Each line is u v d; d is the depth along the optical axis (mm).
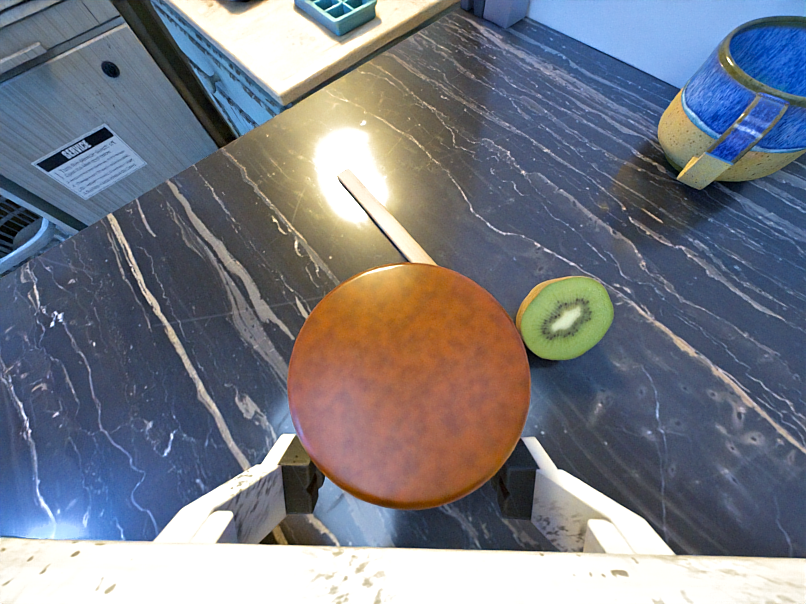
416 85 337
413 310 80
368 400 72
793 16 211
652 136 282
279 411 215
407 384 73
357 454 68
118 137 813
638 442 190
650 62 307
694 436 188
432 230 262
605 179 268
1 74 625
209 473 203
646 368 206
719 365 203
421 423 69
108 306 260
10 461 217
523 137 294
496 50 349
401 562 51
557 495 79
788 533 167
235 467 203
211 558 52
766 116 182
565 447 192
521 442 96
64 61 665
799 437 184
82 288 269
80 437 219
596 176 270
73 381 236
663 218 248
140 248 281
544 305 188
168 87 809
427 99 327
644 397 199
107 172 849
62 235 1264
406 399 71
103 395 230
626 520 67
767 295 218
